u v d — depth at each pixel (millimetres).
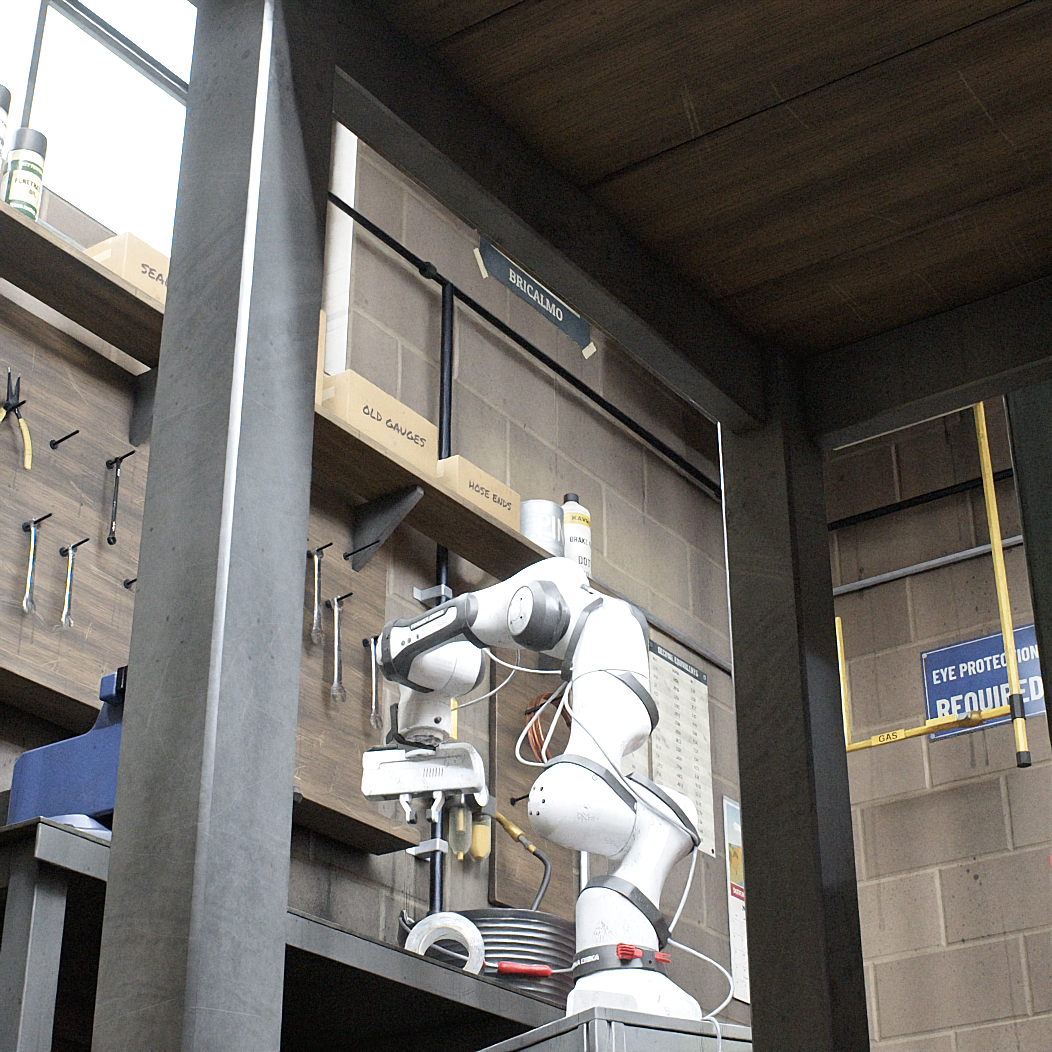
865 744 5053
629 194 1160
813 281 1238
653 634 5008
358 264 4395
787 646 1196
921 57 1058
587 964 2637
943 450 5590
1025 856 4951
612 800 2727
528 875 4206
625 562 4999
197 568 781
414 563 4234
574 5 1022
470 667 3291
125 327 3504
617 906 2666
